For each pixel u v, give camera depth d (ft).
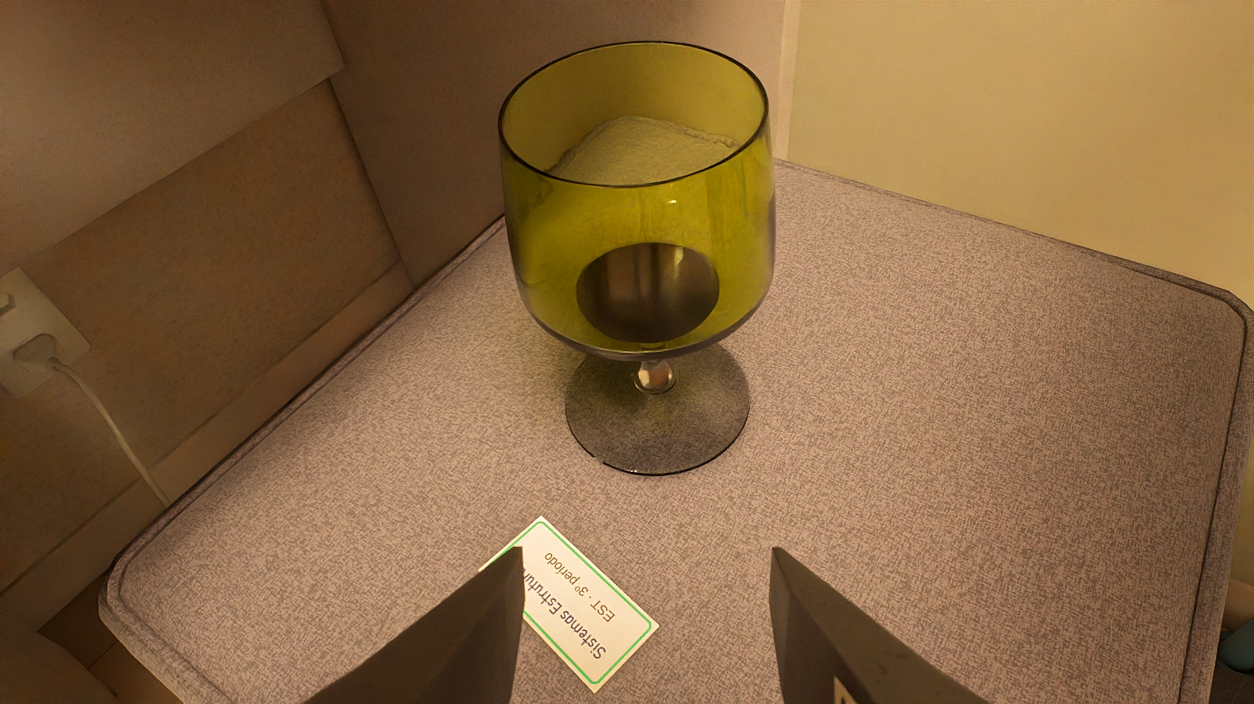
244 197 2.724
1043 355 1.200
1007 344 1.212
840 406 1.146
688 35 1.781
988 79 1.680
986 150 1.791
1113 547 0.992
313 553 1.060
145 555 1.109
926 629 0.937
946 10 1.632
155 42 2.096
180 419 2.838
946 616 0.946
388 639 0.974
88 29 1.953
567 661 0.928
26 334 2.257
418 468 1.140
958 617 0.944
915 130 1.856
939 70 1.726
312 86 2.553
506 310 1.366
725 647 0.944
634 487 1.086
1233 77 1.431
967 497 1.048
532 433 1.155
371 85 2.624
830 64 1.864
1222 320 1.259
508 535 1.056
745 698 0.906
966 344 1.216
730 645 0.947
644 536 1.040
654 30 1.824
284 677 0.964
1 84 1.843
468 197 2.758
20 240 1.999
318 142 2.898
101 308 2.446
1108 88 1.560
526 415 1.181
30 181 1.969
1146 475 1.063
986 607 0.950
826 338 1.232
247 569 1.058
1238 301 1.299
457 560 1.039
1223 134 1.502
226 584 1.051
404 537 1.067
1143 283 1.311
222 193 2.648
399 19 2.311
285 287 3.017
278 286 2.987
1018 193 1.818
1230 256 1.648
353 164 3.074
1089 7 1.484
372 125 2.790
